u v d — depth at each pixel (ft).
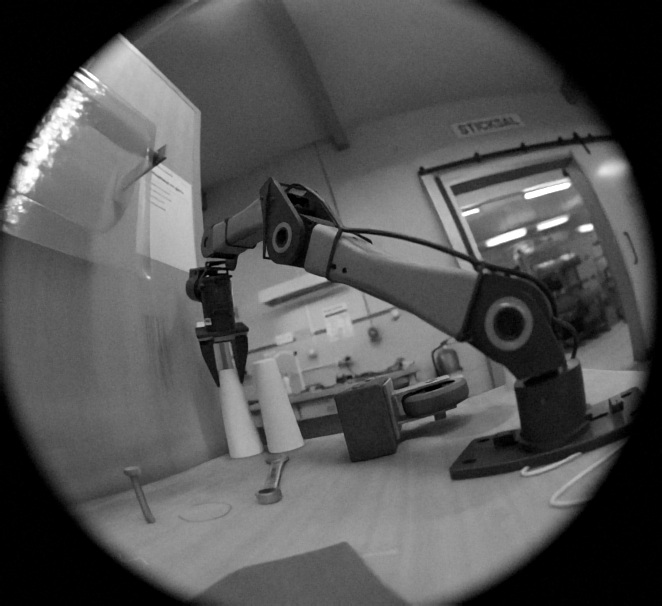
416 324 7.452
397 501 0.655
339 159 8.931
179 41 4.229
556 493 0.344
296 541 0.541
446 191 7.454
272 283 8.804
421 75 6.933
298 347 8.239
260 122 7.850
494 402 1.316
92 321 1.238
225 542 0.552
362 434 1.150
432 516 0.512
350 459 1.201
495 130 7.564
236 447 1.678
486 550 0.305
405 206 8.059
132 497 0.894
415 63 6.440
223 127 7.581
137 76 1.852
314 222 1.108
